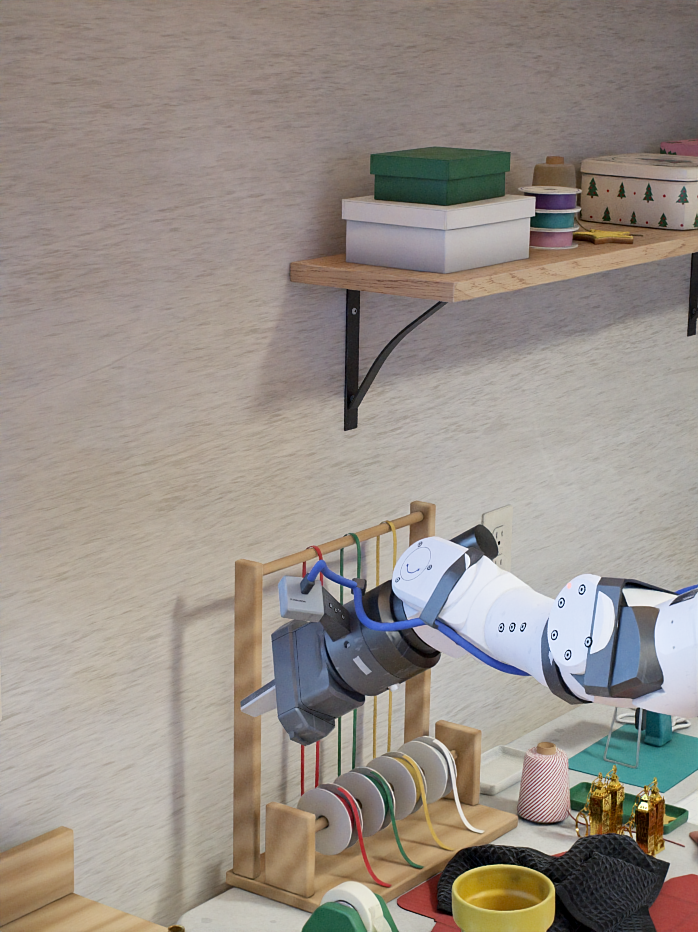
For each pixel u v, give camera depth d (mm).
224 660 2351
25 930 2075
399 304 2520
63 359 2066
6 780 2093
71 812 2181
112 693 2204
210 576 2307
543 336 2804
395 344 2420
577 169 2808
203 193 2197
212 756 2360
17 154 1972
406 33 2445
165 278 2170
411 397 2572
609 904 2219
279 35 2258
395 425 2553
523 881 2145
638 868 2274
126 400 2150
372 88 2408
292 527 2415
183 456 2238
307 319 2377
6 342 1999
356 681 1896
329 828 2309
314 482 2436
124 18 2060
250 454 2331
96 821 2215
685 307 3125
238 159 2235
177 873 2342
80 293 2071
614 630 1589
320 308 2393
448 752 2453
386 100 2434
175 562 2254
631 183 2699
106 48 2046
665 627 1561
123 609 2197
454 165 2270
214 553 2306
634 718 2866
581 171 2745
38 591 2089
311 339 2389
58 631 2121
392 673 1885
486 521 2749
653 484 3130
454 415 2657
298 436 2397
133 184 2108
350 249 2333
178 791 2320
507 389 2751
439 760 2437
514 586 1782
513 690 2887
